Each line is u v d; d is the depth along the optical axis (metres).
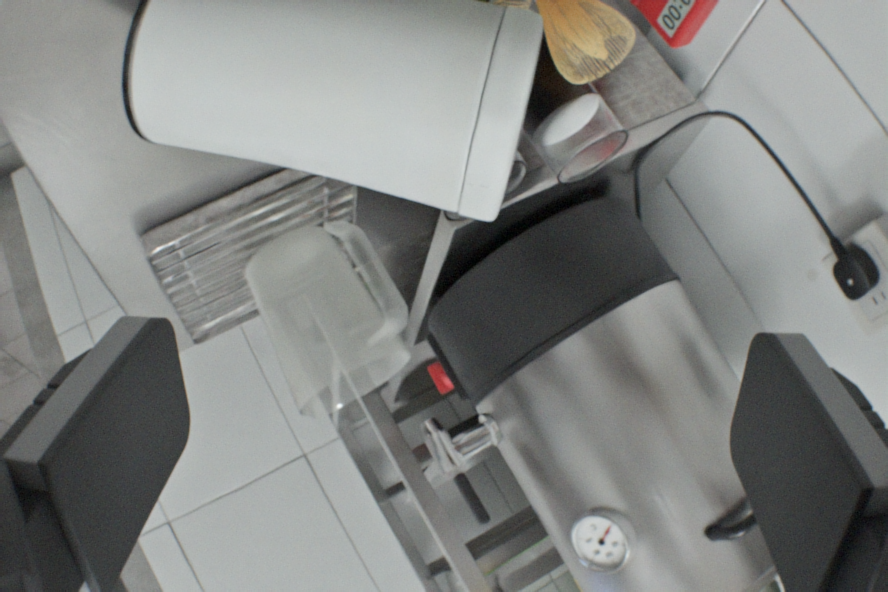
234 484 1.297
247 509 1.283
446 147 0.297
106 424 0.078
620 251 0.605
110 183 0.466
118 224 0.516
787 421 0.081
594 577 0.587
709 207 0.754
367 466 1.296
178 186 0.520
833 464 0.068
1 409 2.446
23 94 0.343
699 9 0.510
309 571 1.259
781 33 0.548
